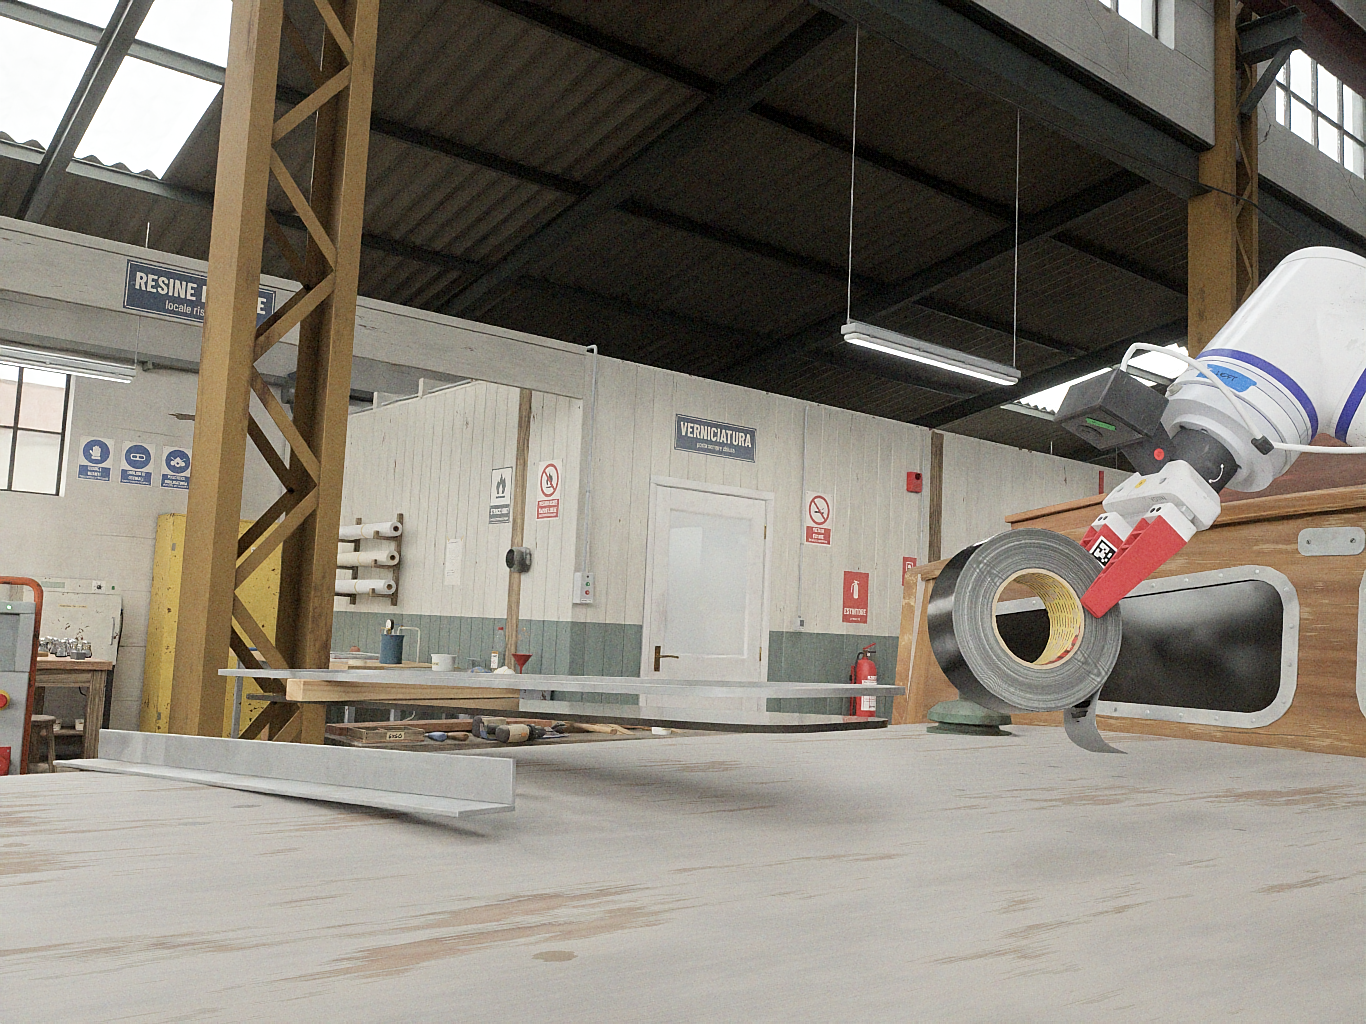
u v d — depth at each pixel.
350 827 0.733
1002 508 9.043
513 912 0.540
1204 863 0.743
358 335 5.775
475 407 7.578
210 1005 0.394
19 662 3.328
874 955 0.495
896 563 8.231
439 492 7.854
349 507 8.988
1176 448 0.833
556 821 0.791
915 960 0.490
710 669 7.117
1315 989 0.472
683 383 7.078
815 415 7.785
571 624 6.490
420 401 8.210
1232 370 0.820
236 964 0.441
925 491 8.468
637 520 6.811
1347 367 0.806
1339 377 0.810
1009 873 0.683
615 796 0.919
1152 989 0.463
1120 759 1.409
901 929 0.541
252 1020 0.382
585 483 6.592
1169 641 15.472
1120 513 0.867
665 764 1.157
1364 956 0.528
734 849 0.720
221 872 0.592
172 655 9.080
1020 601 2.052
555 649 6.584
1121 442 0.837
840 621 7.846
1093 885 0.660
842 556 7.887
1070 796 1.044
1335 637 1.642
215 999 0.400
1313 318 0.822
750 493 7.370
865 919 0.557
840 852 0.726
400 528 8.071
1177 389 0.844
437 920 0.519
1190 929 0.565
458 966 0.452
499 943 0.487
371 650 8.439
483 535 7.336
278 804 0.810
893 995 0.441
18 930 0.471
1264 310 0.841
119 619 8.754
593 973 0.451
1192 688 2.891
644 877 0.628
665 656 6.820
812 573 7.699
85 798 0.810
